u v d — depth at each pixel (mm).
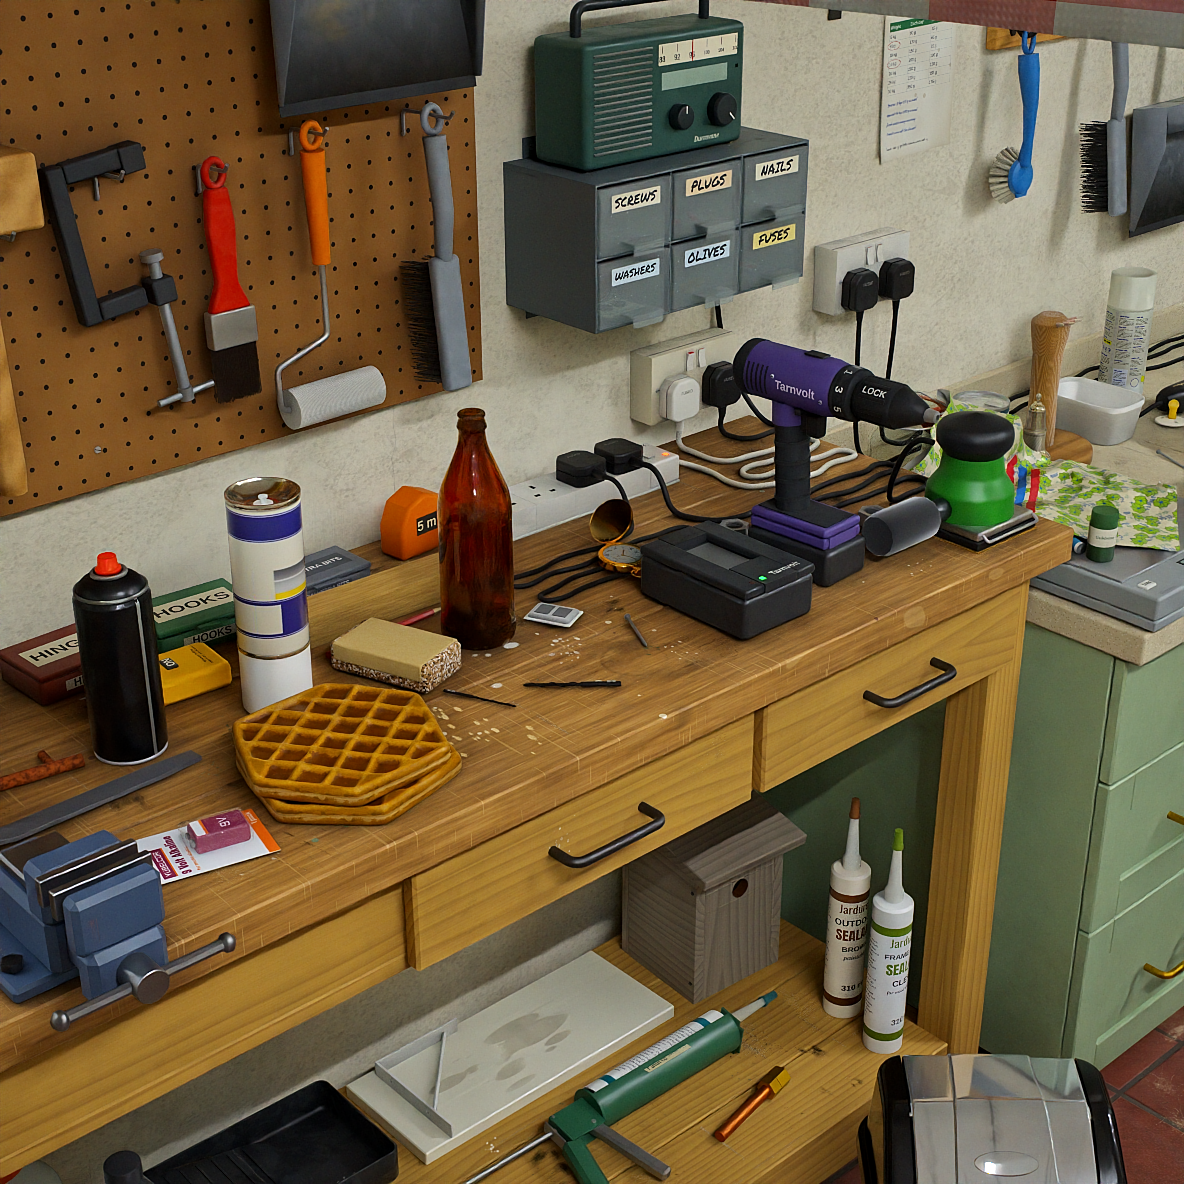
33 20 1572
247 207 1773
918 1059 1982
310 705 1614
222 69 1707
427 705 1684
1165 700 2199
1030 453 2402
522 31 1959
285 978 1501
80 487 1748
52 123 1613
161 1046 1434
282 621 1618
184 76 1684
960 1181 1875
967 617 1989
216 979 1450
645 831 1668
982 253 2649
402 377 1969
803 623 1832
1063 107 2668
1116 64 2619
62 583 1796
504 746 1617
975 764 2139
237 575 1605
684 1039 2233
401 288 1930
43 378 1686
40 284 1654
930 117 2465
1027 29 291
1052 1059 1981
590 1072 2265
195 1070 1466
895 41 2368
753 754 1829
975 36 2480
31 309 1656
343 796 1487
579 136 1922
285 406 1841
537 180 1963
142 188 1691
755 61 2211
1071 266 2815
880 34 2349
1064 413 2625
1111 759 2161
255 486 1619
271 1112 2151
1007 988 2398
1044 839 2274
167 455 1802
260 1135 2151
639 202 1943
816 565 1901
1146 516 2243
